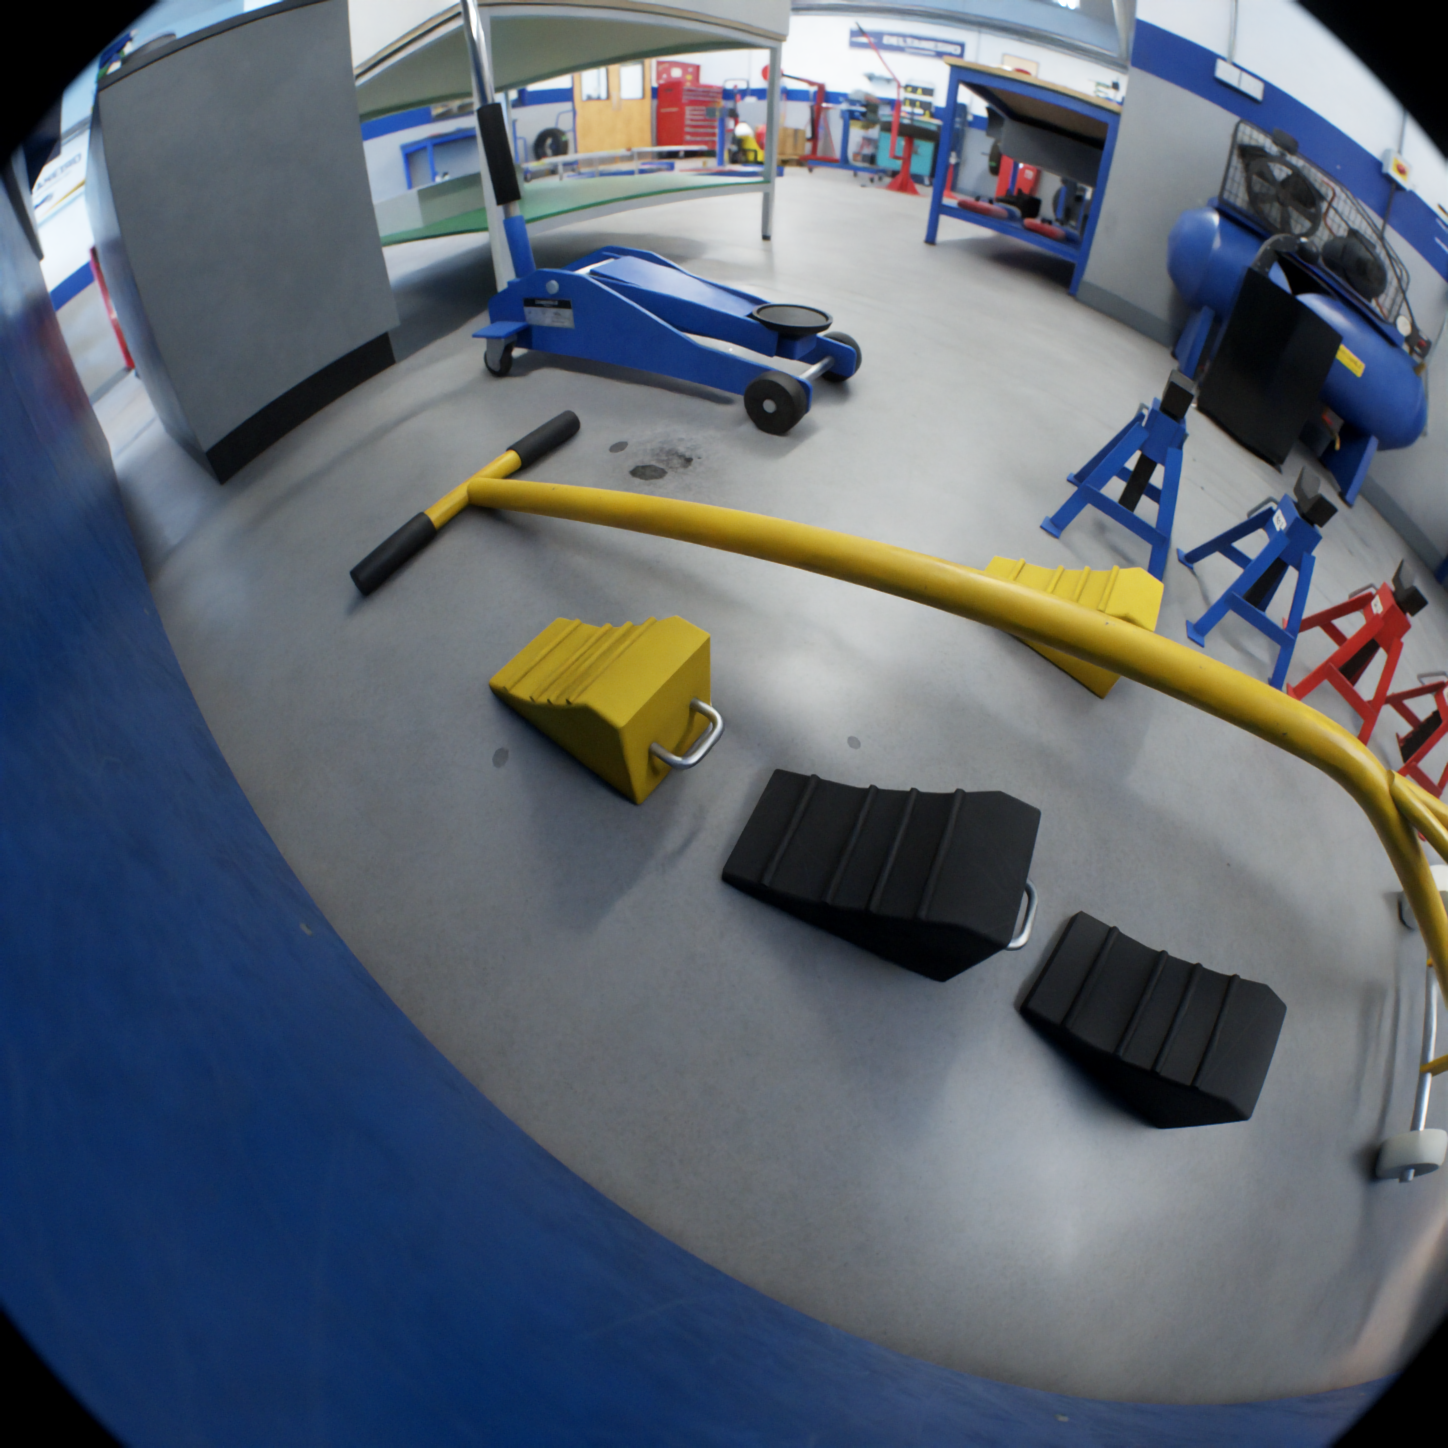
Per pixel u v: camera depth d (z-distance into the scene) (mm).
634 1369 79
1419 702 532
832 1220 272
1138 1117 288
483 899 376
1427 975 247
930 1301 235
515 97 3991
